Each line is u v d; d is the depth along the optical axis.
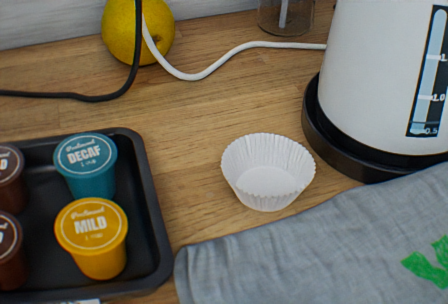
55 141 0.404
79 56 0.568
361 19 0.395
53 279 0.317
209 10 0.657
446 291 0.309
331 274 0.334
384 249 0.347
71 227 0.312
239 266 0.338
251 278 0.336
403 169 0.425
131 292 0.294
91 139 0.388
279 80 0.552
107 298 0.303
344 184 0.428
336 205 0.380
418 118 0.397
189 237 0.371
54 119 0.473
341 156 0.429
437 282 0.318
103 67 0.553
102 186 0.372
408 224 0.362
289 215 0.397
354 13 0.400
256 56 0.589
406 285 0.323
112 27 0.514
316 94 0.484
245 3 0.672
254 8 0.682
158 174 0.425
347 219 0.369
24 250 0.334
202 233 0.376
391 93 0.396
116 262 0.320
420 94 0.389
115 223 0.320
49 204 0.377
